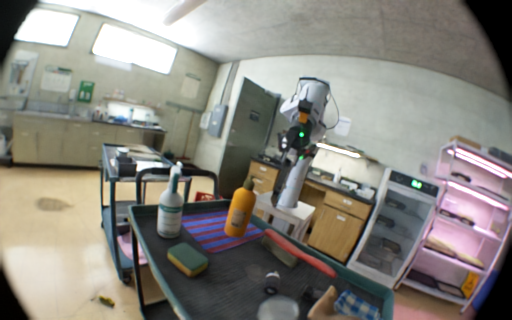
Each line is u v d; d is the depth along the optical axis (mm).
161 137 3385
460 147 1044
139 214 543
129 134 2673
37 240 648
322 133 720
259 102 2781
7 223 476
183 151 4366
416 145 1676
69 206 1265
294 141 535
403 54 1522
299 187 1047
